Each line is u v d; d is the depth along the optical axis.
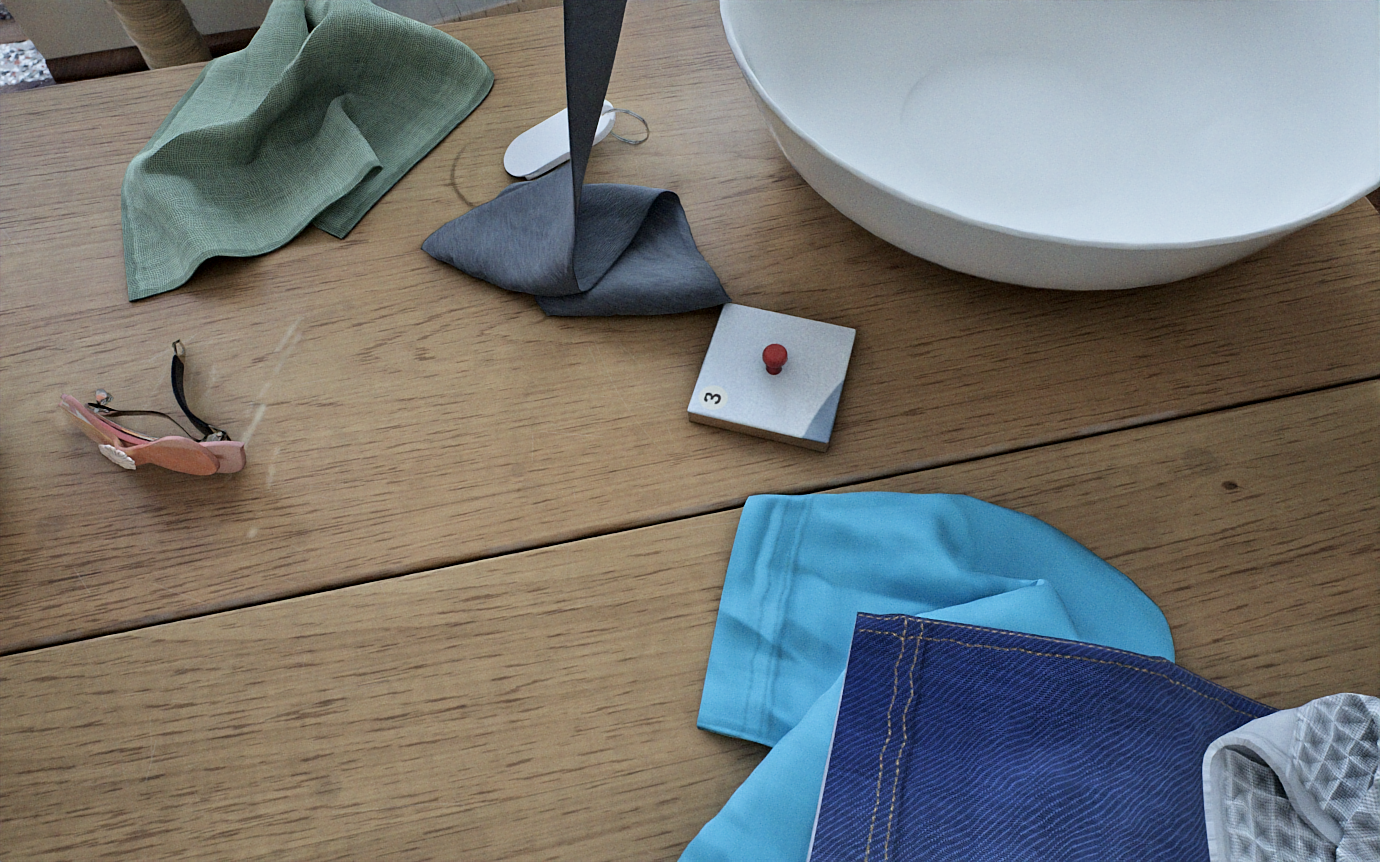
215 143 0.449
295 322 0.418
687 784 0.310
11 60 1.721
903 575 0.331
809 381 0.380
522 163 0.458
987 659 0.304
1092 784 0.280
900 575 0.332
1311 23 0.425
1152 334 0.398
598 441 0.380
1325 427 0.371
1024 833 0.278
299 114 0.478
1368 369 0.385
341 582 0.353
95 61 1.670
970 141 0.451
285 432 0.388
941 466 0.373
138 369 0.408
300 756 0.319
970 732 0.297
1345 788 0.294
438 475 0.375
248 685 0.333
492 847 0.302
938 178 0.439
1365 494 0.356
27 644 0.345
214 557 0.359
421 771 0.315
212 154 0.455
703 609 0.341
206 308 0.424
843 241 0.432
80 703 0.332
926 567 0.328
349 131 0.453
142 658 0.339
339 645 0.339
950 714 0.300
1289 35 0.434
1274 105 0.426
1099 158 0.442
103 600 0.352
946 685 0.304
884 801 0.289
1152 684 0.294
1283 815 0.291
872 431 0.378
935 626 0.312
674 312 0.403
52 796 0.315
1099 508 0.357
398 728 0.323
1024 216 0.423
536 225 0.428
